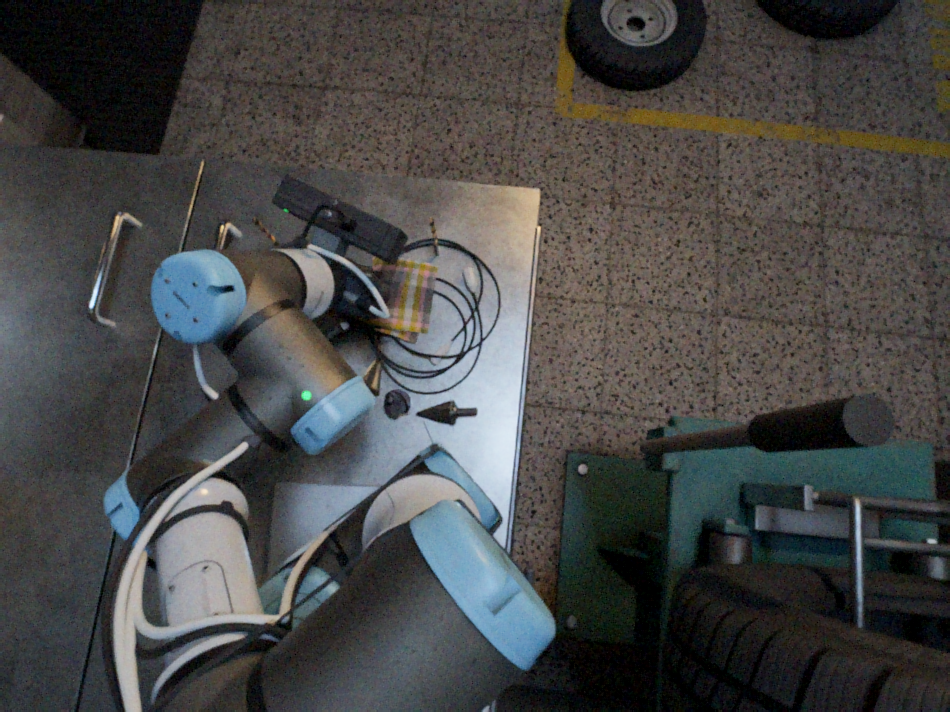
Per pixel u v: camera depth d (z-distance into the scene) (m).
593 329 1.462
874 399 0.319
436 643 0.192
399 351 0.675
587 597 1.301
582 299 1.482
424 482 0.403
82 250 0.713
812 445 0.357
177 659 0.235
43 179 0.738
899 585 0.580
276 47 1.684
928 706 0.241
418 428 0.653
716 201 1.541
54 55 1.692
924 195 1.537
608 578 1.309
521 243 0.704
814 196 1.541
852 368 1.427
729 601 0.386
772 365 1.432
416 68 1.657
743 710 0.319
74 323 0.690
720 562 0.658
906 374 1.421
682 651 0.404
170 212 0.723
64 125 1.432
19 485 0.644
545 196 1.553
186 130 1.622
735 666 0.336
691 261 1.502
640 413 1.410
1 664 0.599
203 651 0.235
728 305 1.472
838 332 1.450
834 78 1.629
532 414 1.414
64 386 0.671
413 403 0.660
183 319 0.353
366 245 0.467
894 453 0.752
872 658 0.276
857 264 1.492
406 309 0.677
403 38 1.683
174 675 0.230
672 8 1.591
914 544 0.527
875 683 0.266
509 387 0.662
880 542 0.527
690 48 1.542
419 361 0.671
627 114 1.609
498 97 1.629
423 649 0.191
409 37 1.684
